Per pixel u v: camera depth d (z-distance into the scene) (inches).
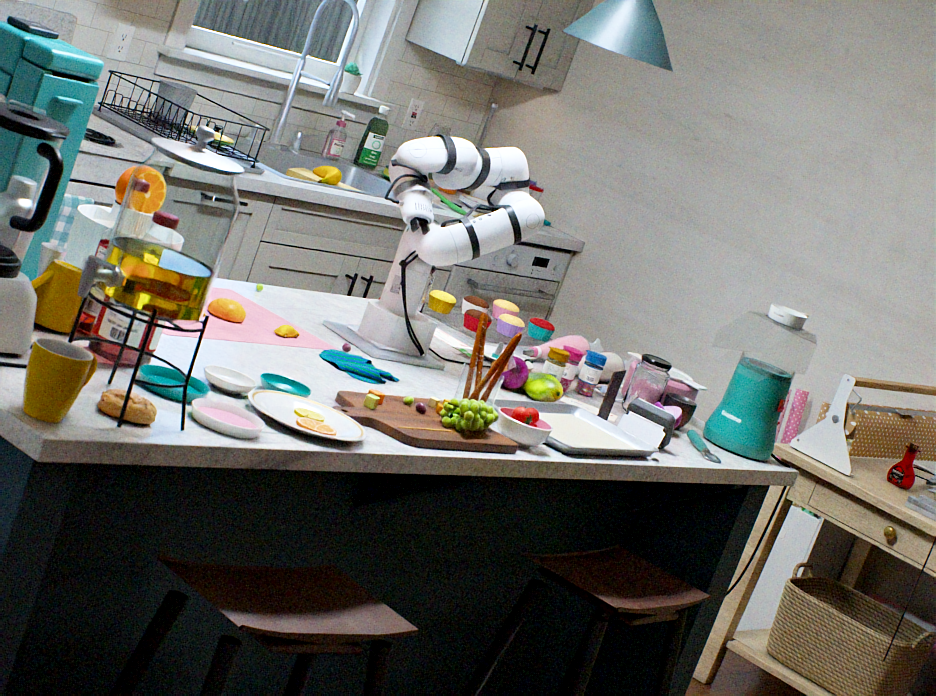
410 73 283.87
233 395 138.50
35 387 117.07
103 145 218.81
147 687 147.61
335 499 154.84
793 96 267.15
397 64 281.24
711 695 231.57
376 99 279.20
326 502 154.19
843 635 226.73
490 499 169.82
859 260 259.65
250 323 161.29
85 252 151.58
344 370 156.94
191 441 124.55
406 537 163.36
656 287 278.36
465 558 170.57
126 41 244.87
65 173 145.11
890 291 256.68
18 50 142.19
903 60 257.67
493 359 179.94
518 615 163.37
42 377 116.78
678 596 168.66
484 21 272.57
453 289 270.29
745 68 271.95
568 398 177.48
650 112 280.87
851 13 262.68
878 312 257.51
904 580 252.86
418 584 167.12
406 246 167.96
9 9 228.25
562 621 185.88
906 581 252.68
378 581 162.95
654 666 185.51
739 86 272.34
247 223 238.18
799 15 267.39
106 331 135.10
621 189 283.00
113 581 140.62
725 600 233.38
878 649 224.52
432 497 163.78
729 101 273.15
